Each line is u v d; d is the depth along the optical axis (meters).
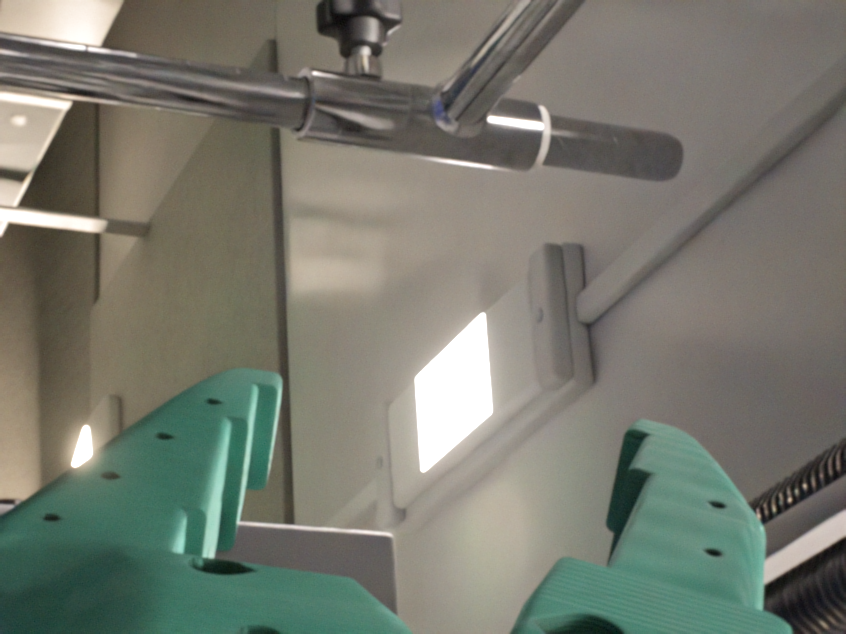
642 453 0.210
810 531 0.631
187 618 0.143
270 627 0.143
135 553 0.151
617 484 0.219
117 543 0.177
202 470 0.192
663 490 0.202
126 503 0.184
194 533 0.187
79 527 0.179
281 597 0.147
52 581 0.153
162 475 0.190
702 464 0.210
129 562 0.149
